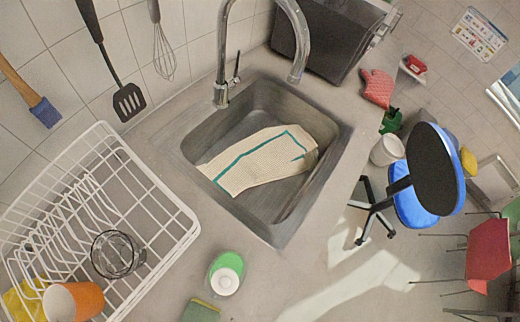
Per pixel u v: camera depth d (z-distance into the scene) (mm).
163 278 332
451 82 1273
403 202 933
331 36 555
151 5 266
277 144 704
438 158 648
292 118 713
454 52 1103
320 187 485
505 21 656
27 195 276
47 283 256
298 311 1031
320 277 1156
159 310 299
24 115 213
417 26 1188
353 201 1361
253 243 398
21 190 258
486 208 1623
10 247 256
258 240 403
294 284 366
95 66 296
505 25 672
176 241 354
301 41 276
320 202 467
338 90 691
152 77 445
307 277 1148
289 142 718
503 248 590
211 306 314
